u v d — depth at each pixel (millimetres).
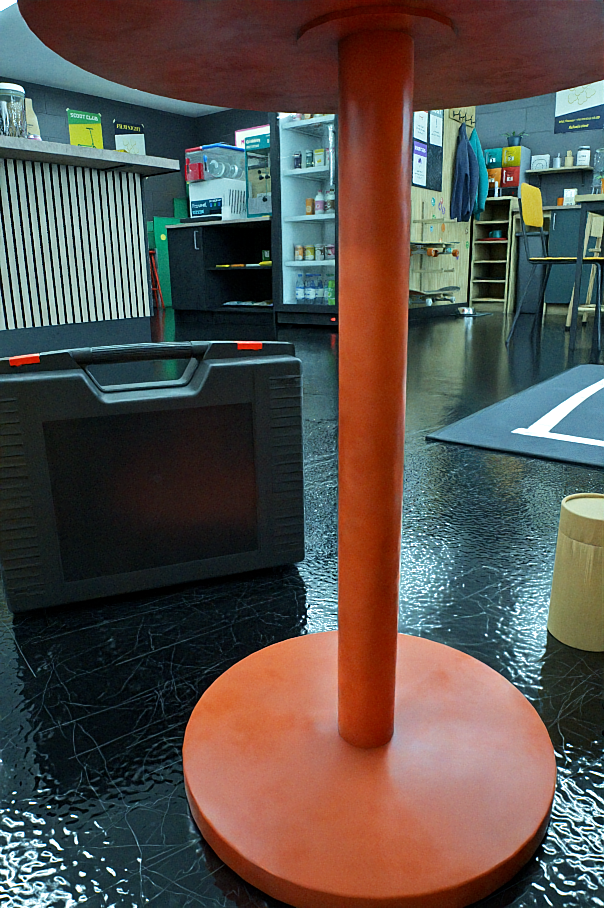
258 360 766
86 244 2770
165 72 442
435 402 1928
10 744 548
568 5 329
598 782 496
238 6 331
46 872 425
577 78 462
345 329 419
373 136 375
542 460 1340
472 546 934
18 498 702
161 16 341
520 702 554
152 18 344
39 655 680
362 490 442
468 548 928
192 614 761
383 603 468
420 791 460
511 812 438
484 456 1375
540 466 1300
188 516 781
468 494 1148
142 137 7268
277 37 379
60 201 2635
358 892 382
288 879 393
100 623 743
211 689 580
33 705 599
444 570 862
